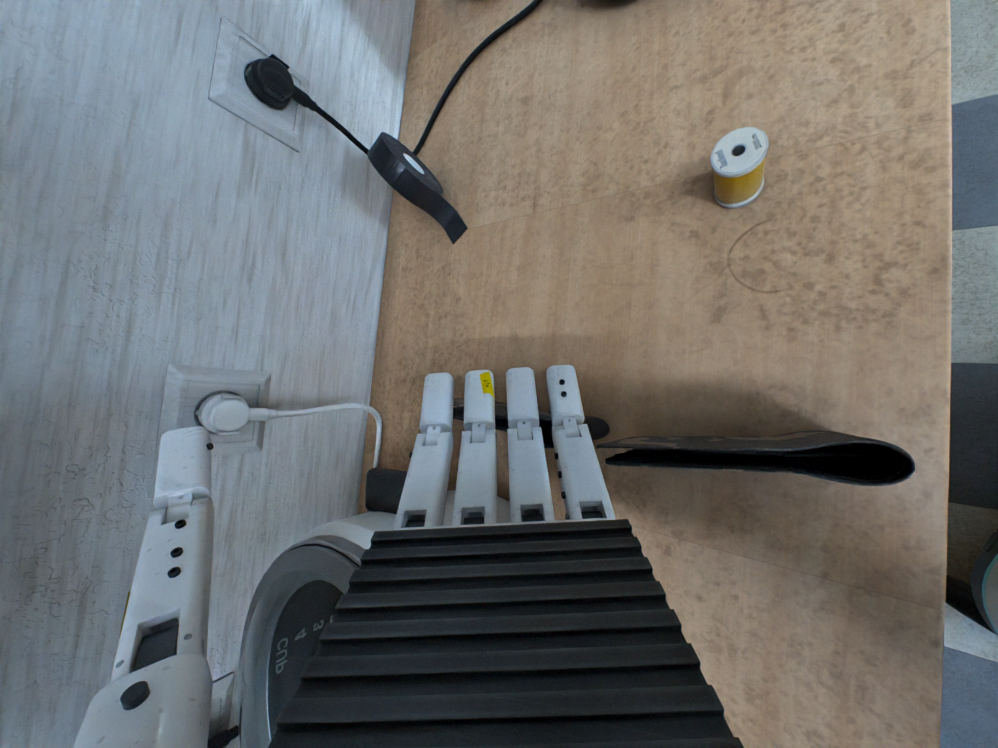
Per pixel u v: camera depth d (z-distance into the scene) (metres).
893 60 0.210
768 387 0.229
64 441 0.252
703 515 0.242
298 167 0.378
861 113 0.216
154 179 0.285
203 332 0.317
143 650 0.078
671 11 0.289
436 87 0.446
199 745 0.065
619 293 0.290
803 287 0.224
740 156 0.212
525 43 0.372
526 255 0.345
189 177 0.303
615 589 0.076
